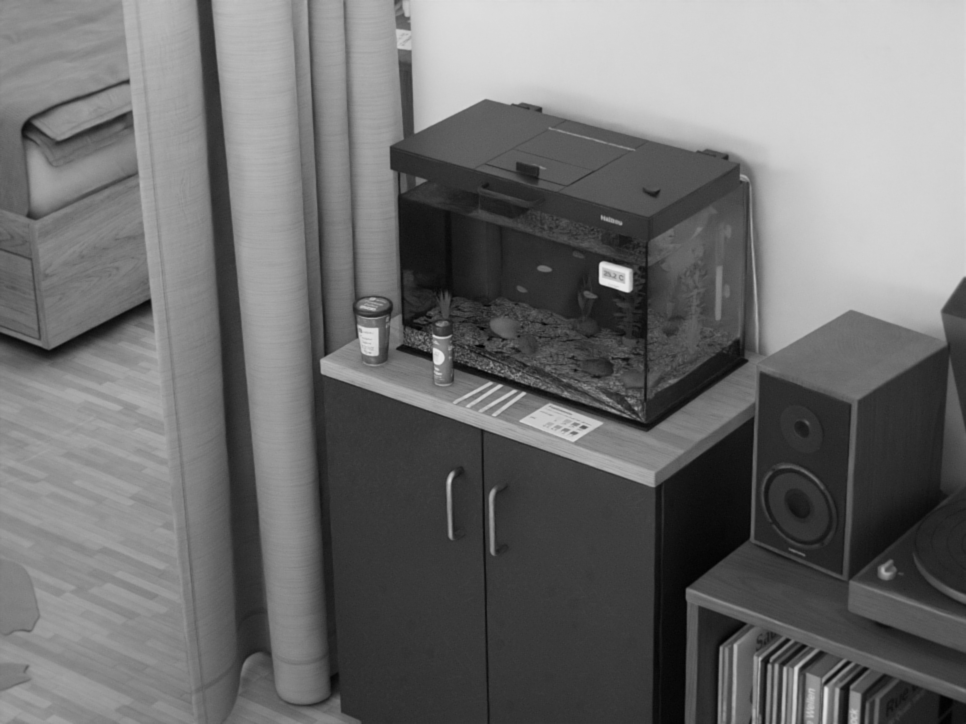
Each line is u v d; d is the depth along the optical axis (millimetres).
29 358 5716
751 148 3931
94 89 5594
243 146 4027
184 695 4538
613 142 3909
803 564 3705
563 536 3873
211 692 4398
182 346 4109
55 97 5534
